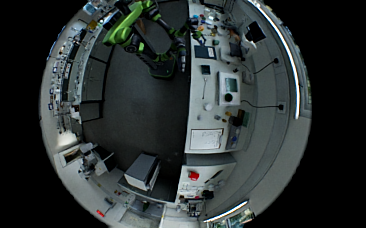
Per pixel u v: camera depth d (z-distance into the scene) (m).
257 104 0.527
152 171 1.334
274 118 0.270
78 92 0.940
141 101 1.663
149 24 1.479
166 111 1.613
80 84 0.906
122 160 1.950
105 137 1.964
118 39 0.275
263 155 0.287
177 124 1.608
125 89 1.696
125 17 0.217
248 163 0.457
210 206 0.567
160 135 1.672
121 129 1.807
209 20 0.538
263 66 0.370
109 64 1.718
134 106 1.695
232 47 0.428
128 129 1.772
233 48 0.428
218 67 0.602
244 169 0.471
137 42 0.390
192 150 0.689
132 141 1.790
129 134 1.782
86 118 1.251
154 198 0.949
